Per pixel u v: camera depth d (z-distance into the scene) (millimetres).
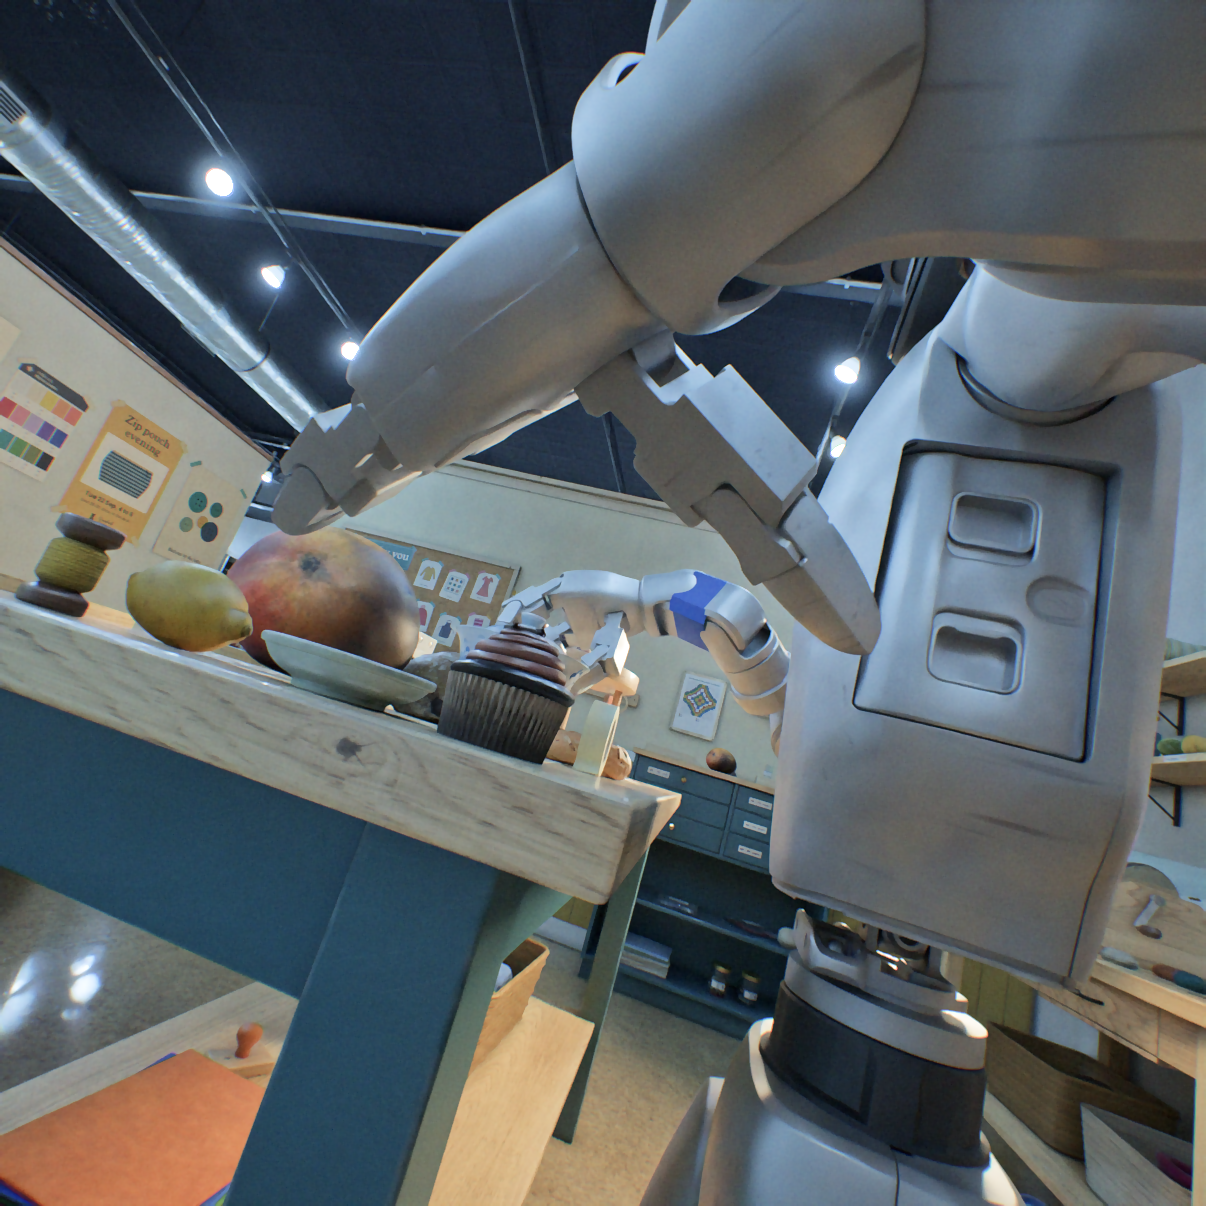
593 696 3406
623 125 103
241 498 2640
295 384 6177
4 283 1694
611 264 122
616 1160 1481
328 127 4004
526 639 296
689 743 3260
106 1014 1432
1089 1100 1727
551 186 122
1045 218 81
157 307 6913
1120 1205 1428
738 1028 2525
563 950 2950
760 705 556
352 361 151
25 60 4214
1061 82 75
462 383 138
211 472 2465
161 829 299
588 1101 1702
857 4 80
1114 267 82
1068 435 254
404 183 4251
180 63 3879
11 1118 752
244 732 234
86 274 6688
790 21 84
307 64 3634
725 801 2772
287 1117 236
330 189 4501
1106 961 1556
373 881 259
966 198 88
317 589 411
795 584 149
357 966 250
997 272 100
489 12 3085
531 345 131
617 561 3634
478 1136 989
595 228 119
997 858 231
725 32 89
